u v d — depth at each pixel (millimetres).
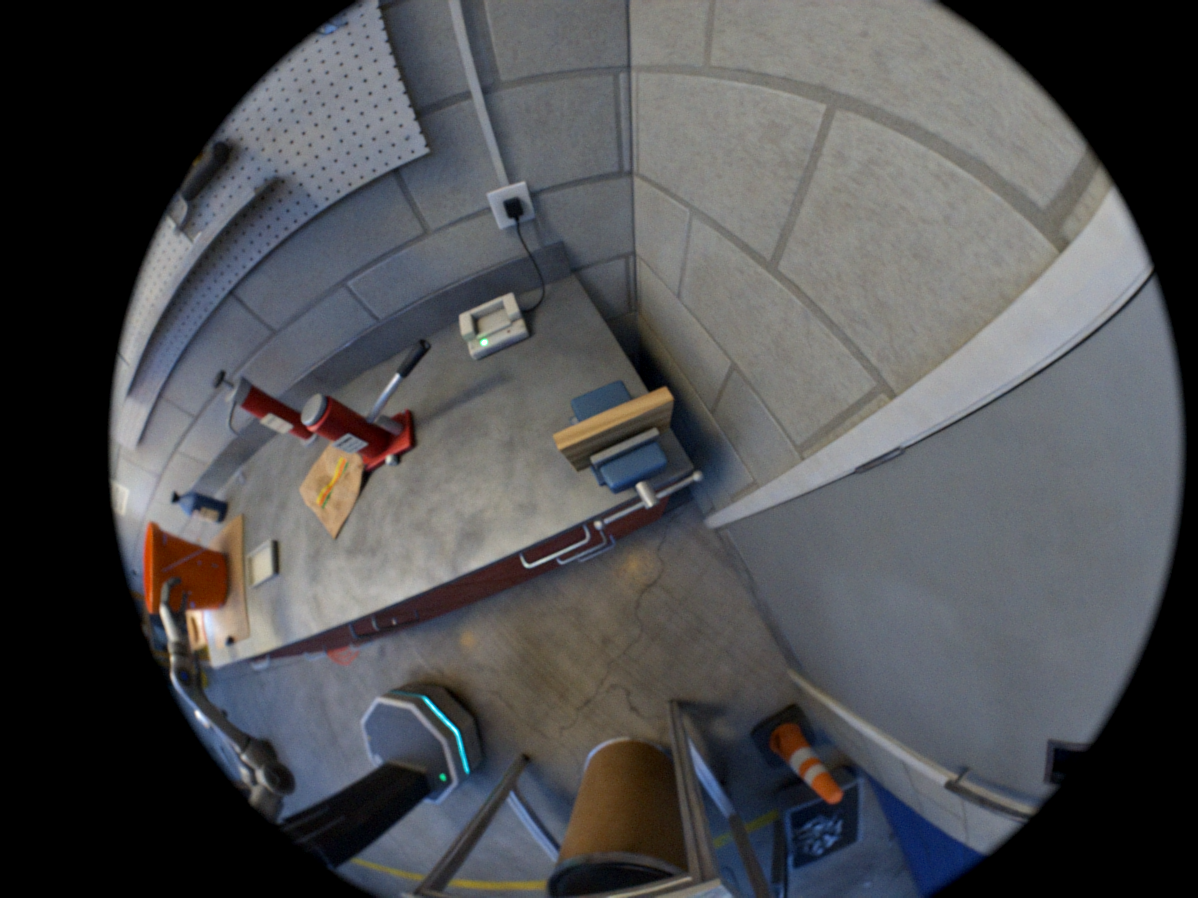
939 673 276
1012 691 144
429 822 599
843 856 502
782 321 379
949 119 75
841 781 698
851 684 561
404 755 625
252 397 312
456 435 492
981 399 166
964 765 189
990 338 138
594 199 528
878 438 293
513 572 709
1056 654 98
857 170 171
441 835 569
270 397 360
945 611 261
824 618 603
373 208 315
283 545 384
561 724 939
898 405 251
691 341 675
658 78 269
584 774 767
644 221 578
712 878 195
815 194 225
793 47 117
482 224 465
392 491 446
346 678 899
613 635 1109
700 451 982
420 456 475
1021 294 102
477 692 972
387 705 712
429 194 357
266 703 651
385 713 694
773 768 821
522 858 577
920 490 270
